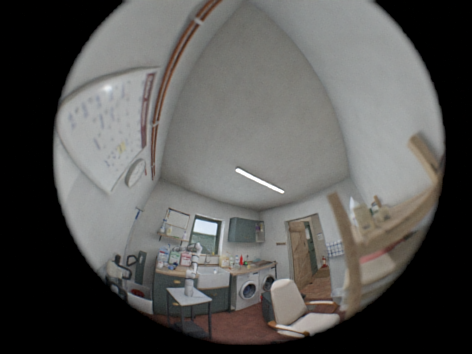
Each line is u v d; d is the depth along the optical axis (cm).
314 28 22.1
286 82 65.5
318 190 203.0
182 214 165.8
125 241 47.4
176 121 88.8
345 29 11.5
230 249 180.4
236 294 76.9
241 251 191.7
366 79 21.4
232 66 58.7
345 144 101.6
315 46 33.3
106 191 22.8
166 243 110.7
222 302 57.7
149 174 99.0
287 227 219.8
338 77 38.8
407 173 14.6
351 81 31.4
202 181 172.2
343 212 21.8
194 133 99.7
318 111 79.6
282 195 211.5
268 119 88.6
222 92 72.2
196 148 114.9
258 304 68.7
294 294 41.2
